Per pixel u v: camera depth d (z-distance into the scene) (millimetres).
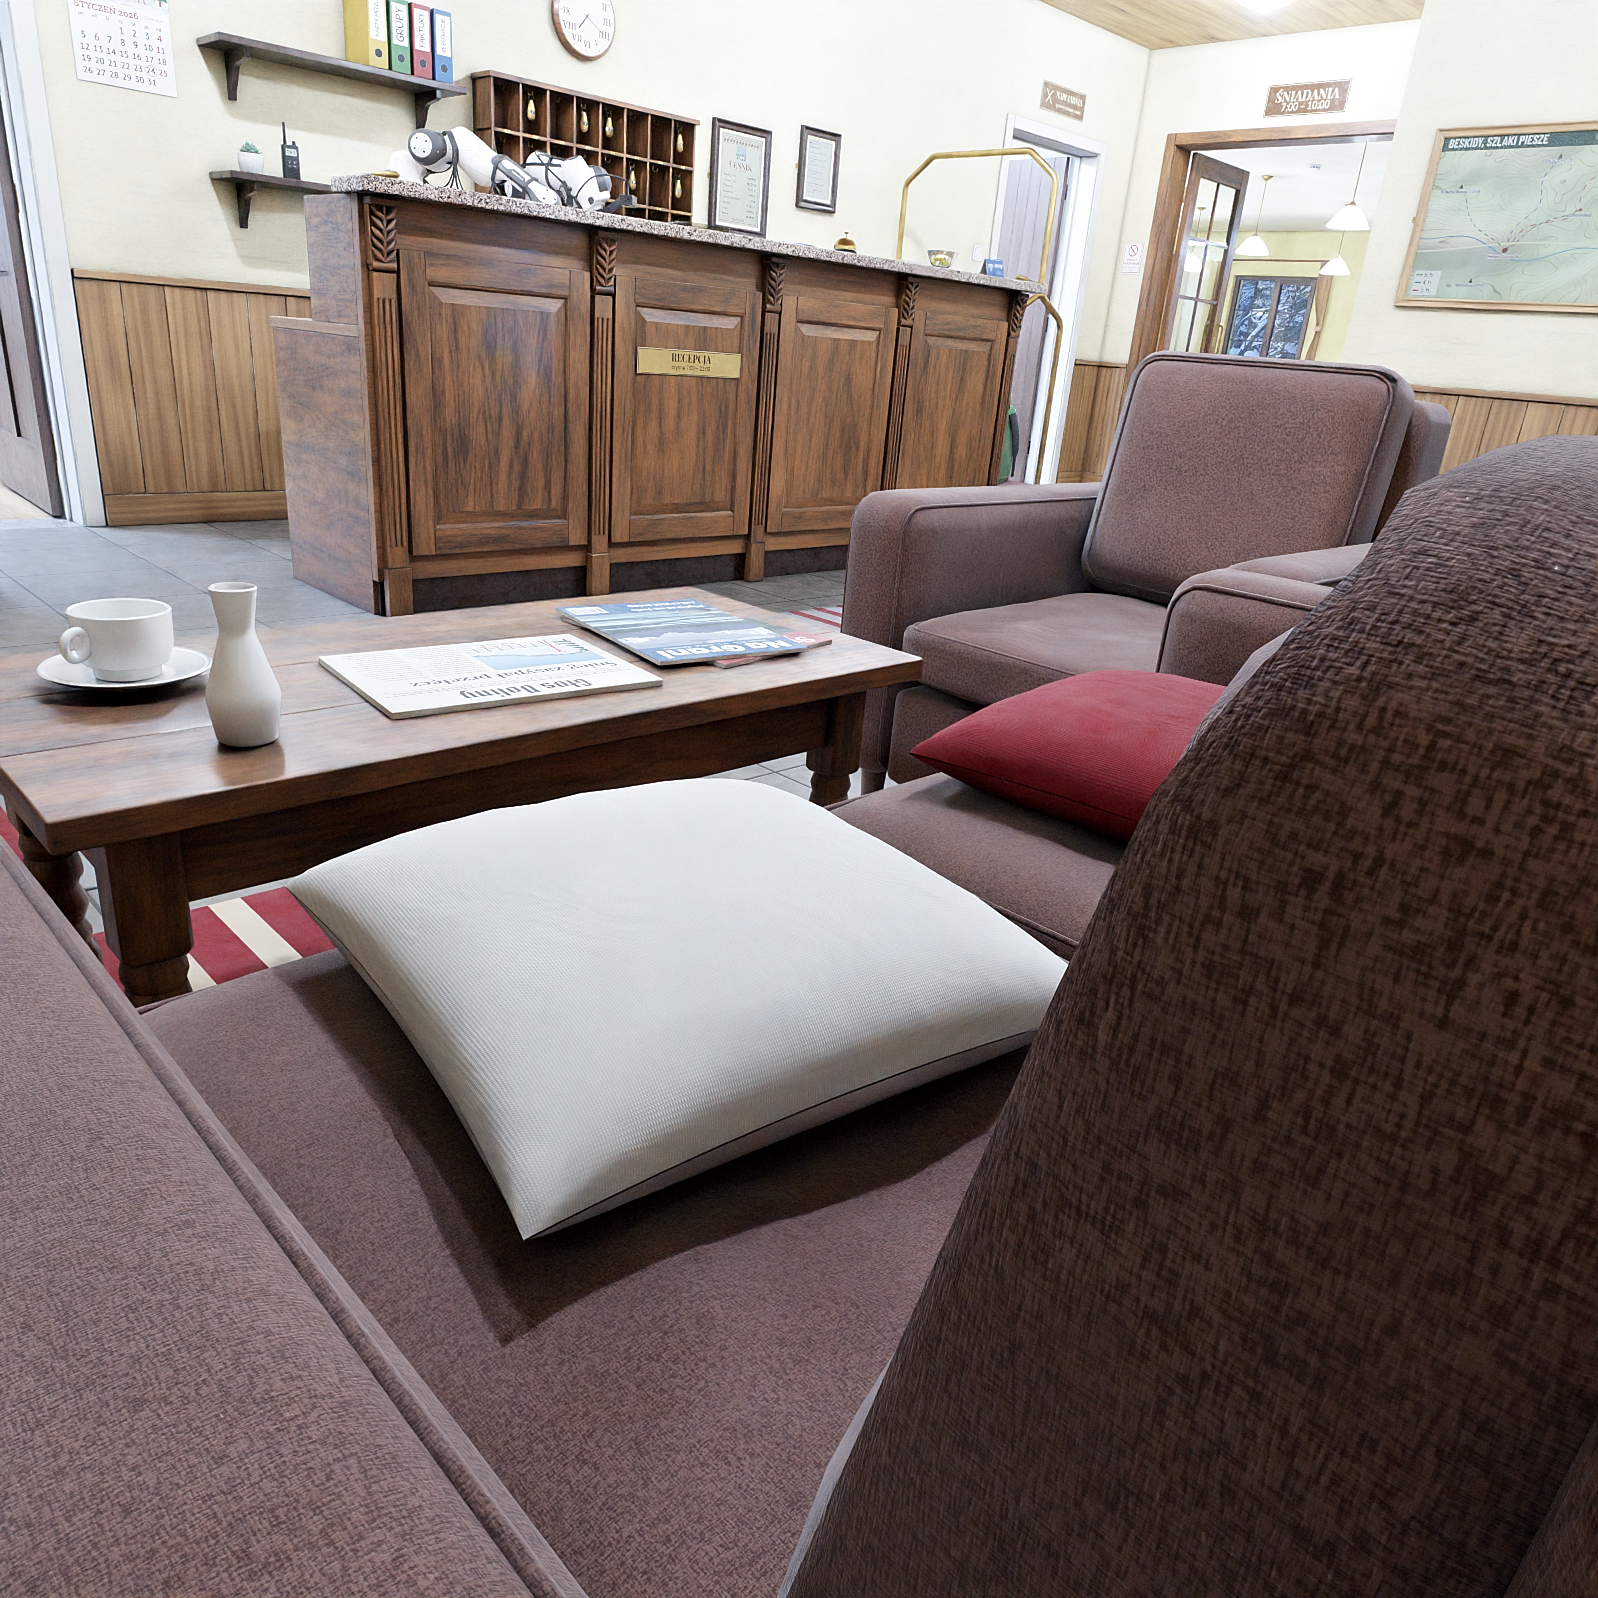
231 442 4398
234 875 980
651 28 5048
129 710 1036
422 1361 457
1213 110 7220
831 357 4115
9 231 3918
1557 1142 101
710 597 1675
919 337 4386
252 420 4424
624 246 3439
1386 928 109
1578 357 4692
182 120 3983
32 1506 215
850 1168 591
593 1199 484
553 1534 397
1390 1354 115
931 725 1868
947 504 1876
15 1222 279
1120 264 7855
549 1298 478
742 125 5490
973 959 627
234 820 965
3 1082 327
